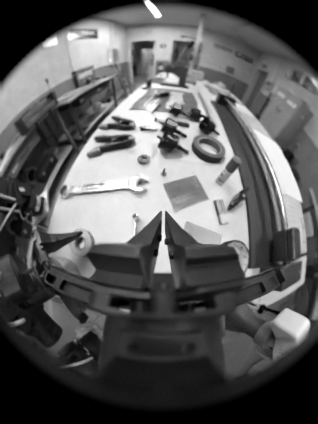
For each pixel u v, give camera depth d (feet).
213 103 1.780
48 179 3.466
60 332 0.199
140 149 1.059
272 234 0.831
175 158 1.043
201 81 3.115
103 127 1.127
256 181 1.038
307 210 3.233
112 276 0.174
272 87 3.590
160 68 7.519
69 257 0.669
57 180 4.120
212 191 0.948
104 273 0.176
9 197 0.290
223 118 1.504
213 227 0.838
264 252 0.769
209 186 0.963
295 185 1.087
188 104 1.588
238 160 0.689
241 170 1.064
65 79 2.331
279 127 4.159
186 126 1.239
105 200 0.852
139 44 6.311
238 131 1.396
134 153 1.035
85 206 0.821
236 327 0.256
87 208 0.817
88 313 2.451
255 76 4.949
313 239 2.738
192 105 1.587
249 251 0.767
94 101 6.151
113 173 0.942
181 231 0.283
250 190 0.982
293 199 0.975
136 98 1.604
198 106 1.607
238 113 1.286
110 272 0.180
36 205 0.642
